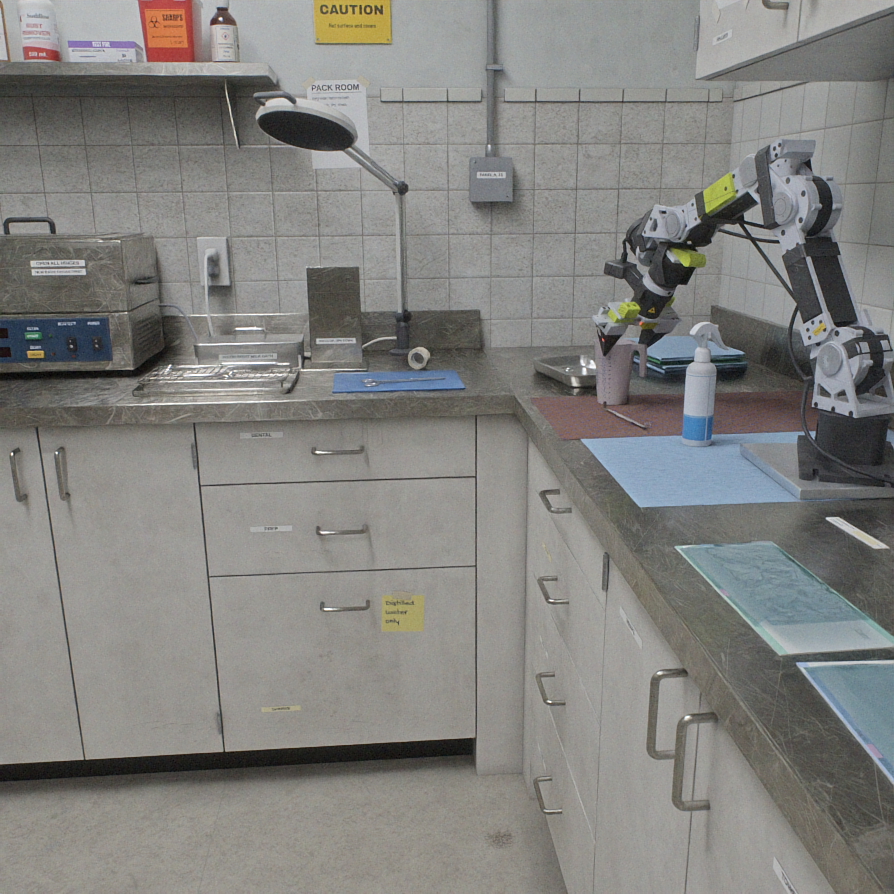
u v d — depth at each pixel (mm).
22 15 1937
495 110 2204
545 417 1596
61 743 1955
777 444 1352
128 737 1965
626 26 2175
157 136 2155
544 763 1771
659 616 888
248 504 1839
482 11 2139
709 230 1466
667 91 2221
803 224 1235
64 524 1817
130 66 1922
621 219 2305
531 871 1775
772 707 684
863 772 606
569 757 1526
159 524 1834
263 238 2242
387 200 2242
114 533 1832
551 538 1625
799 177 1236
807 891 664
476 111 2201
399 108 2184
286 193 2217
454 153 2224
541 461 1700
